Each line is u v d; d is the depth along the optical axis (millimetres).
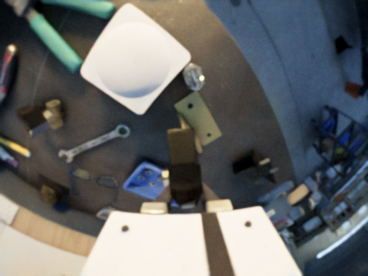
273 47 964
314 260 2952
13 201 194
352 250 2063
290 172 508
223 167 379
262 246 60
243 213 88
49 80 151
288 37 902
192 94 233
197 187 131
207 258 54
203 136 293
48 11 80
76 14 106
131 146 278
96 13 108
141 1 126
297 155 2117
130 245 62
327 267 2408
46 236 238
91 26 128
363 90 834
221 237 67
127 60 130
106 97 205
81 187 325
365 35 474
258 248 60
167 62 147
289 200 525
